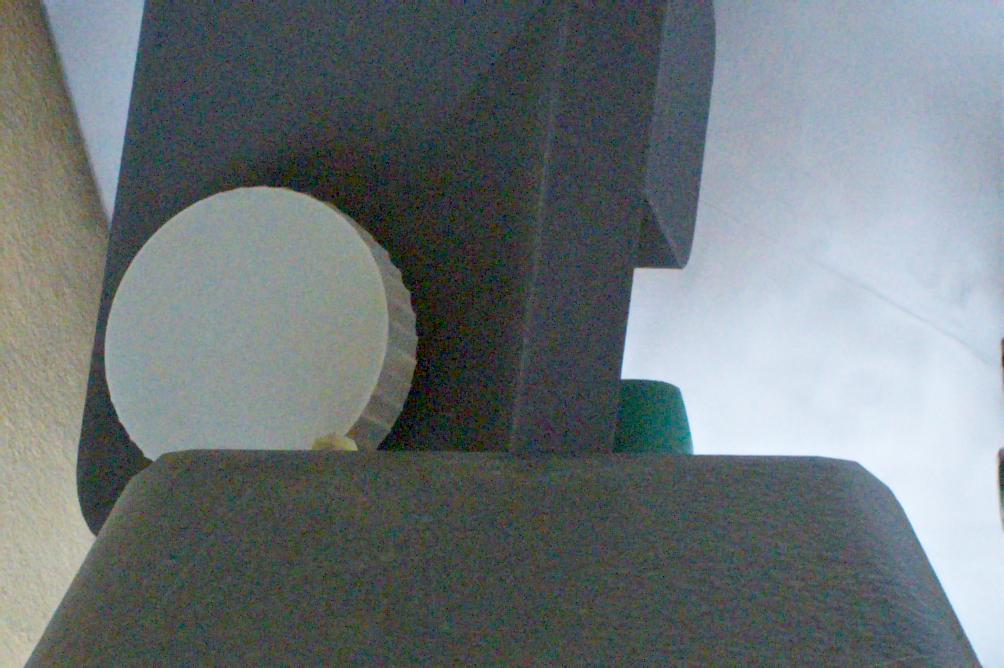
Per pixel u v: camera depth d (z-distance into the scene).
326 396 0.079
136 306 0.084
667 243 0.126
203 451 0.058
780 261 0.172
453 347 0.085
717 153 0.168
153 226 0.094
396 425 0.086
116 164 0.200
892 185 0.163
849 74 0.158
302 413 0.080
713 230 0.173
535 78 0.085
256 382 0.081
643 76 0.108
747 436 0.187
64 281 0.207
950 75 0.154
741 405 0.184
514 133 0.085
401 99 0.088
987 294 0.165
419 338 0.086
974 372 0.171
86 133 0.199
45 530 0.204
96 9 0.188
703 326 0.180
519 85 0.086
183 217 0.084
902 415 0.177
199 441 0.082
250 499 0.054
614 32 0.098
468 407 0.085
